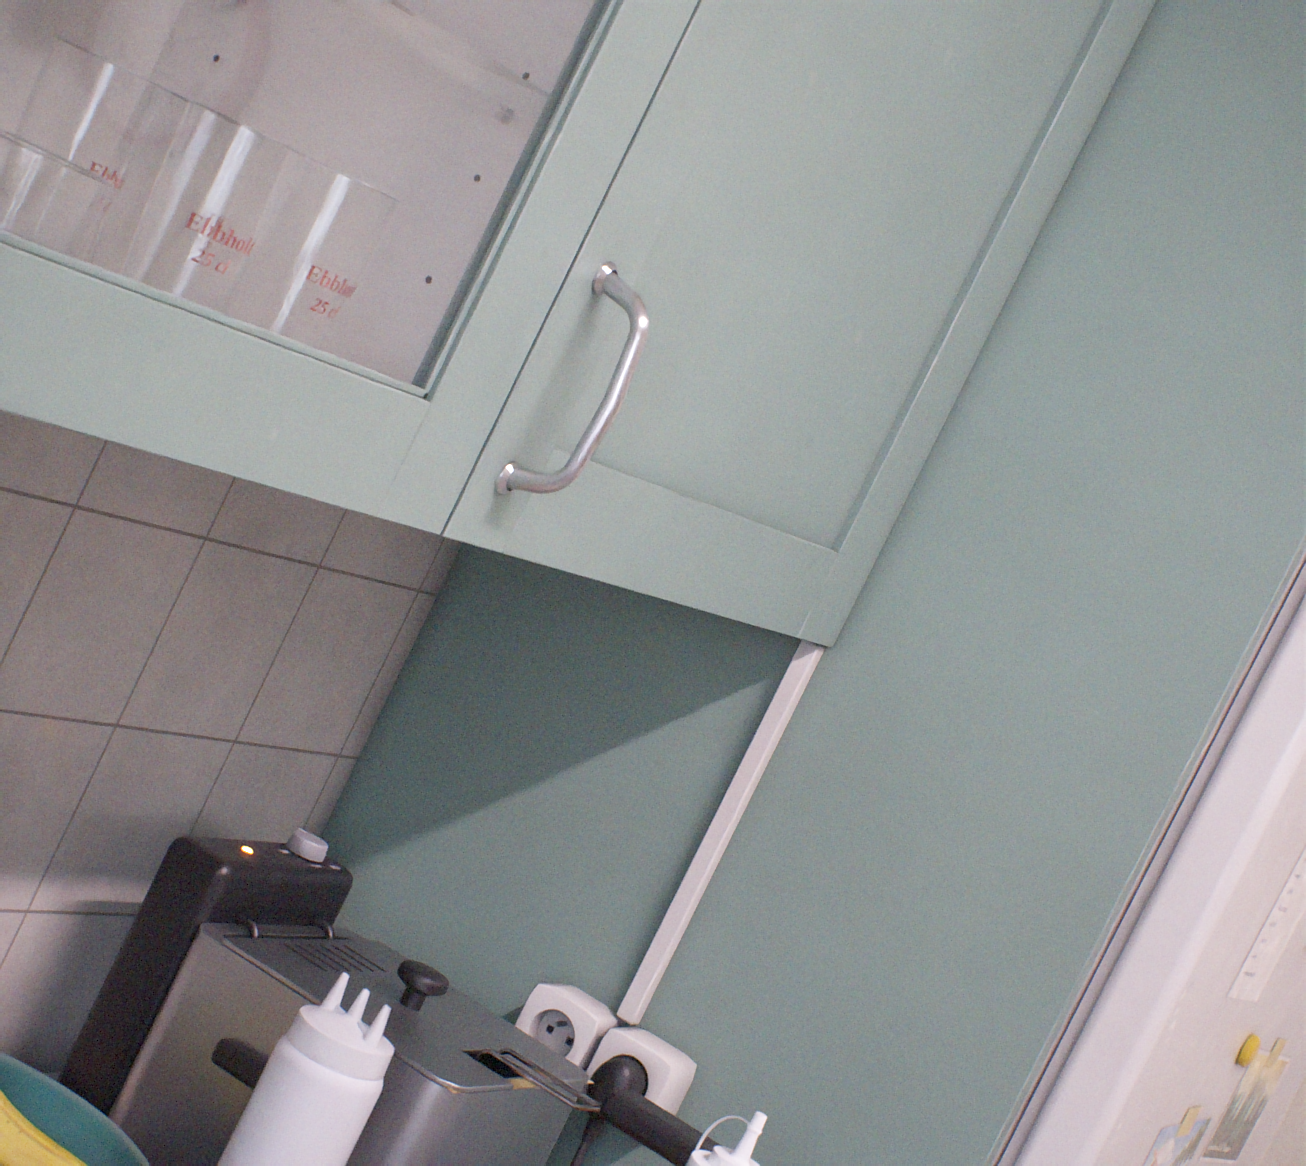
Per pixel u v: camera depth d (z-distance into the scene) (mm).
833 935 2087
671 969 2140
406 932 2243
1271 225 2017
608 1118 1872
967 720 2065
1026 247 2079
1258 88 2035
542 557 1686
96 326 1258
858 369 1954
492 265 1506
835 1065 2073
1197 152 2048
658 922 2150
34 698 1897
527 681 2226
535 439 1618
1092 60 2027
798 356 1868
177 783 2083
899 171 1869
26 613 1849
